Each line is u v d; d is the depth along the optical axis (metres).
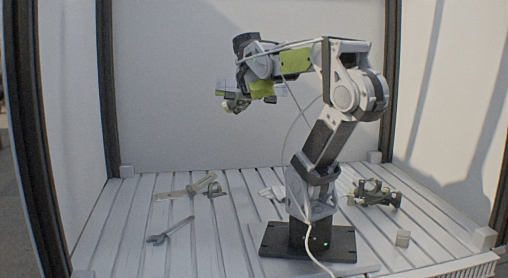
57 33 0.660
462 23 0.817
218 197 0.973
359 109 0.546
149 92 1.075
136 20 1.016
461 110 0.854
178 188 1.026
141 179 1.083
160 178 1.094
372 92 0.538
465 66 0.825
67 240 0.675
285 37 1.098
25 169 0.487
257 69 0.710
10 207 2.467
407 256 0.689
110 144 1.063
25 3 0.430
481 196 0.785
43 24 0.584
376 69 1.170
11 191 2.744
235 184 1.058
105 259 0.678
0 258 1.828
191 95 1.098
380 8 1.120
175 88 1.085
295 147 1.192
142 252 0.732
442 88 0.928
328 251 0.680
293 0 1.073
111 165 1.080
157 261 0.684
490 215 0.751
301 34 1.103
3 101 7.169
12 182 2.928
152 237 0.757
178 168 1.148
